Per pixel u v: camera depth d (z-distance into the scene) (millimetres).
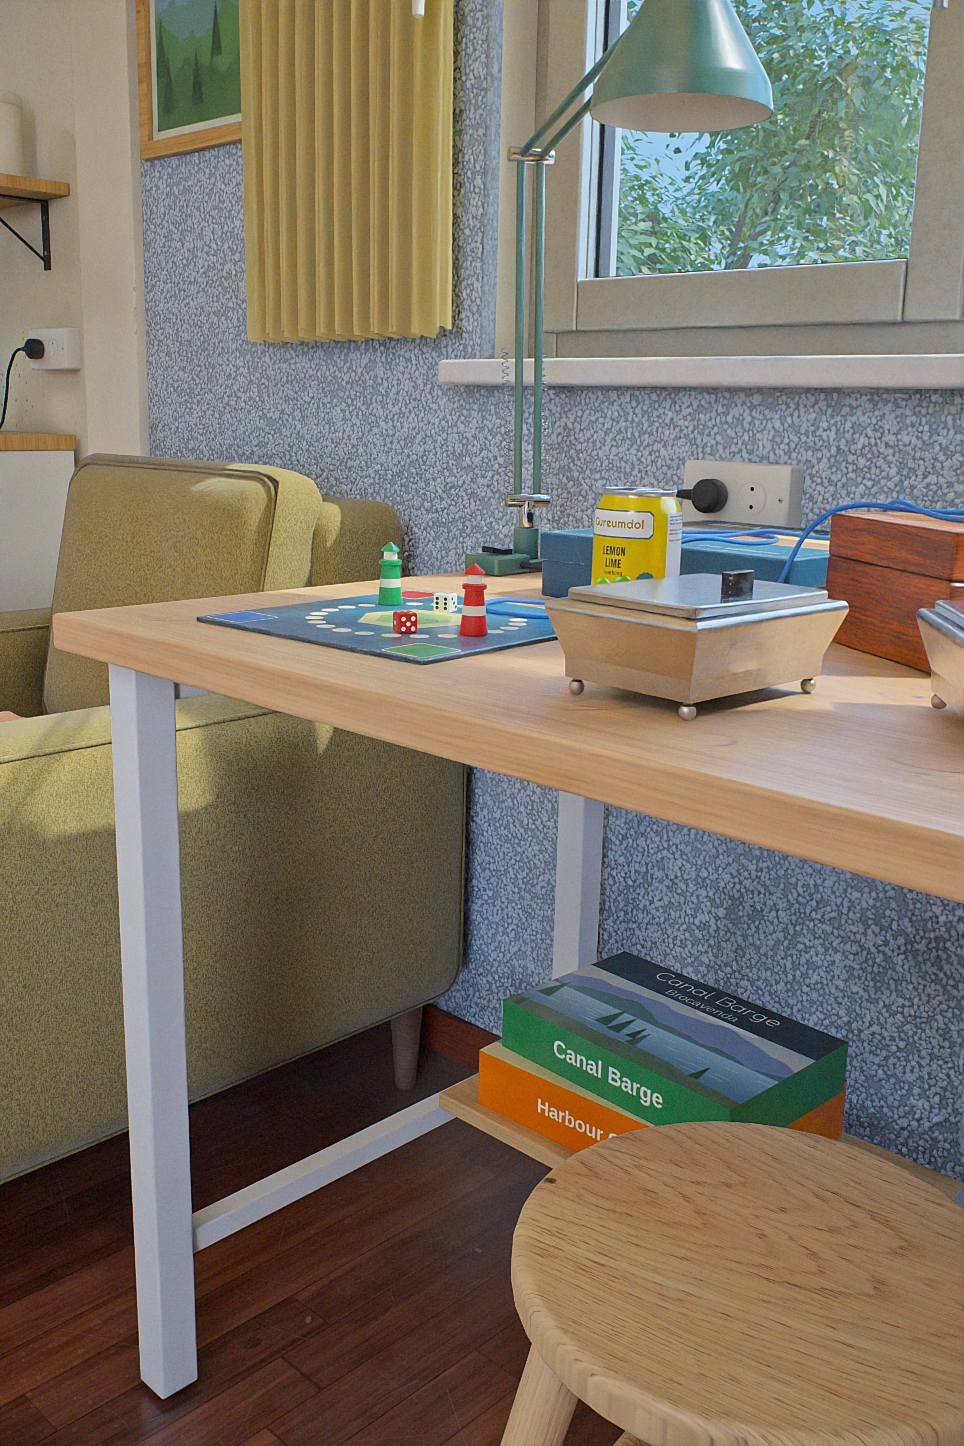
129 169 2098
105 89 2112
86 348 2268
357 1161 1361
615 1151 850
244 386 2005
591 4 1535
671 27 976
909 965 1364
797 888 1446
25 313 2440
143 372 2178
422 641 951
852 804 589
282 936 1510
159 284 2122
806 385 1287
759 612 754
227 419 2047
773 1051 1295
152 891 1105
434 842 1666
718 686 747
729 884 1509
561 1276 725
